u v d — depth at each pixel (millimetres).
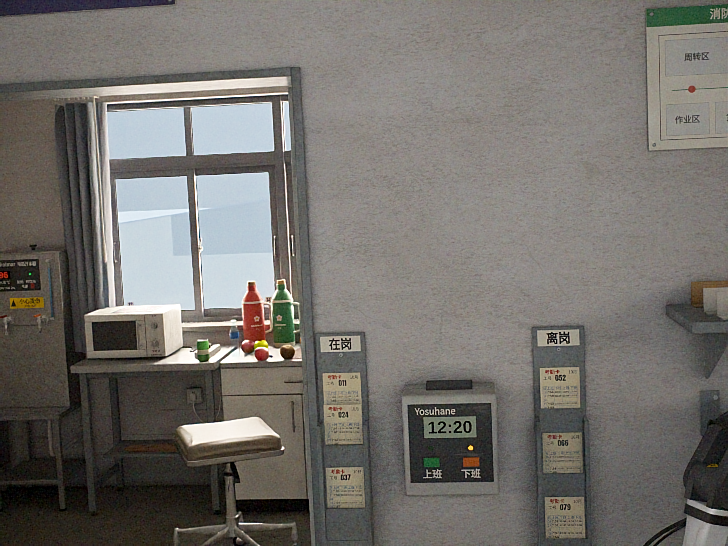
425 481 2169
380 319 2270
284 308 5776
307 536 5165
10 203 6087
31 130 6029
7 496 6077
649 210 2184
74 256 5910
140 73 2273
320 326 2286
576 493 2225
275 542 5100
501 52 2185
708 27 2131
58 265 5787
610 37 2158
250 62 2245
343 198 2252
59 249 5889
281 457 5458
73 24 2279
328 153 2246
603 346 2223
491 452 2148
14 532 5429
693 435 2221
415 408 2155
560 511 2221
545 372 2226
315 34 2224
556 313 2227
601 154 2184
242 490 5499
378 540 2320
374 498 2311
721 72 2137
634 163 2178
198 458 4464
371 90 2222
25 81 2303
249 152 6051
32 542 5262
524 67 2183
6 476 5857
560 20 2166
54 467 6000
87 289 5869
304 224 2257
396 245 2250
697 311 2078
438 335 2259
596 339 2223
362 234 2255
